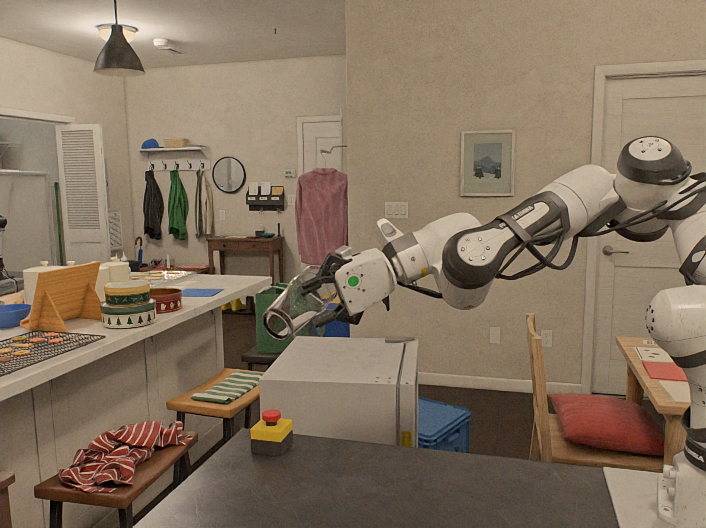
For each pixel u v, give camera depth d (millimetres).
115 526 2418
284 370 1793
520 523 969
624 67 3516
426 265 1085
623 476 1098
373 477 1125
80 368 2217
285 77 6214
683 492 931
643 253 3699
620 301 3783
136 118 6752
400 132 3937
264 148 6387
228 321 6050
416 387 2108
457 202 3901
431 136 3887
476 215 3880
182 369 2907
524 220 1029
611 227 1174
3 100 5148
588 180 1119
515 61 3686
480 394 3920
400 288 4086
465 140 3820
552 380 3897
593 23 3540
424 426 2663
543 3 3597
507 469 1149
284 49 5758
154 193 6682
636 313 3767
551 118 3676
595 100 3583
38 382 1626
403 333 4125
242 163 6480
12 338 1882
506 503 1029
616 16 3502
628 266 3733
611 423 2071
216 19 4657
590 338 3786
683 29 3419
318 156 6246
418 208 3976
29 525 1998
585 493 1058
